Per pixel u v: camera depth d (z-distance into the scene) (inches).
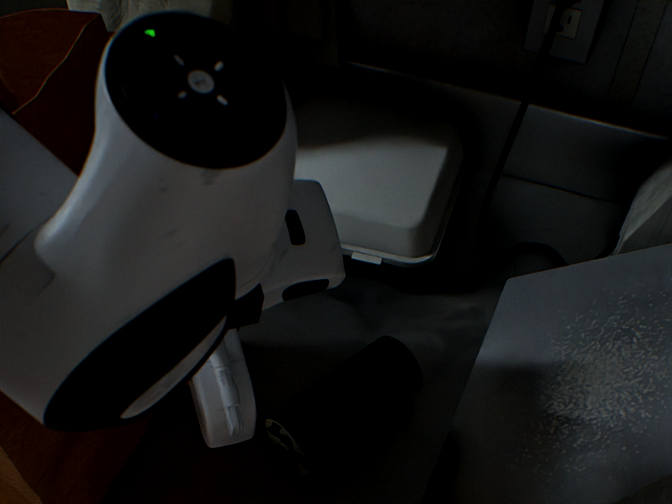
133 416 14.00
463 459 28.40
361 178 32.68
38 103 18.08
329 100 35.21
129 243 11.39
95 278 11.47
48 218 11.69
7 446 21.82
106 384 12.12
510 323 31.75
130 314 11.90
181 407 30.61
